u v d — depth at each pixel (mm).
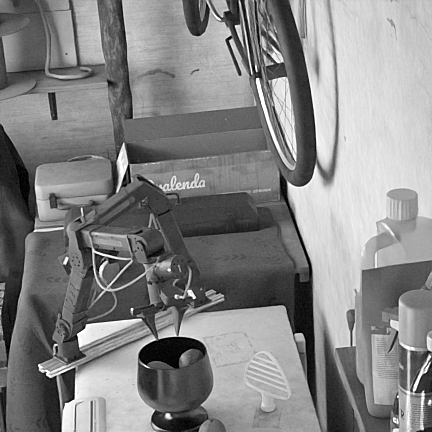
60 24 5082
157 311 4037
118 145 5089
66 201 4466
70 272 3697
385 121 2640
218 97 5284
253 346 3662
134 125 4605
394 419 1910
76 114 5257
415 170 2394
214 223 4278
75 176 4502
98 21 5111
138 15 5116
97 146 5321
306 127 3255
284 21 3209
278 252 4129
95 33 5129
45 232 4388
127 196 3664
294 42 3200
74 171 4548
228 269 4040
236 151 4691
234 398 3407
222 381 3492
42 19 5033
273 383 3467
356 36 2887
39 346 4022
